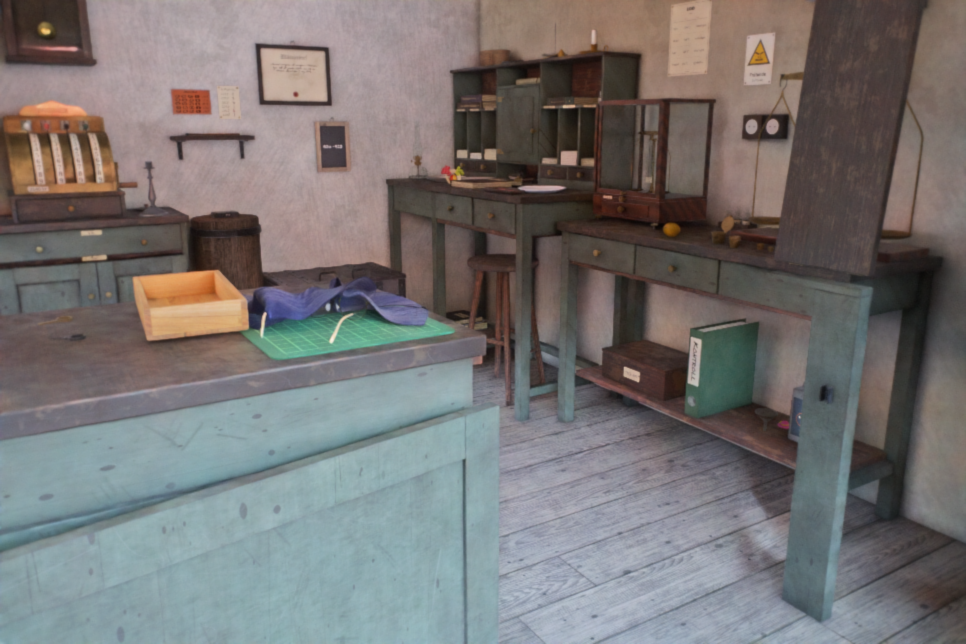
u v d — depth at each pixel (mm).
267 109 3739
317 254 4026
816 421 1892
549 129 3591
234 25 3581
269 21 3658
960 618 1980
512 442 3083
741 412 2786
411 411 1218
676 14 3030
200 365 1072
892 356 2457
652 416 3358
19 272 2974
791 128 2661
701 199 2948
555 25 3512
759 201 2813
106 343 1181
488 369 4010
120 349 1149
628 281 3448
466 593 1240
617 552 2287
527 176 3865
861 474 2340
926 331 2354
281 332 1232
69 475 972
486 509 1233
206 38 3530
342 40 3859
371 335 1214
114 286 3161
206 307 1199
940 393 2342
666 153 2804
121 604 871
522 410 3285
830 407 1854
